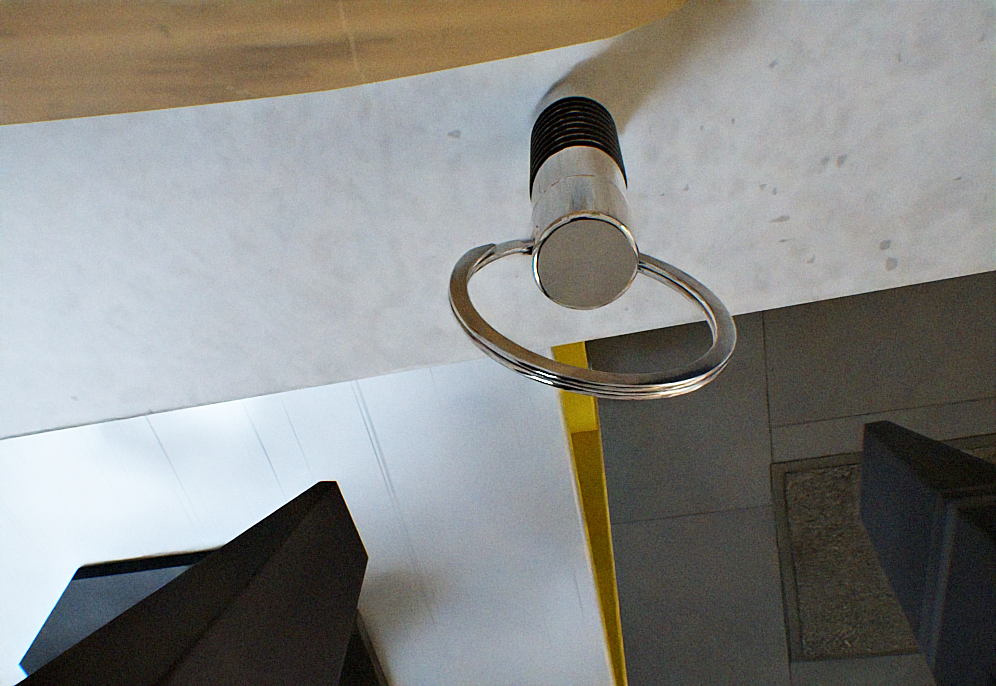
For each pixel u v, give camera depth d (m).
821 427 1.211
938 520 0.055
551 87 0.134
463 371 0.399
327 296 0.157
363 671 0.514
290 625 0.063
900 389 1.169
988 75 0.131
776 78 0.132
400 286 0.155
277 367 0.167
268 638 0.060
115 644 0.054
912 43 0.128
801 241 0.146
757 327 1.125
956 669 0.057
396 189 0.145
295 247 0.152
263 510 0.456
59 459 0.442
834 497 1.273
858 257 0.148
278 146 0.141
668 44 0.130
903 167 0.139
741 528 1.328
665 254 0.149
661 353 1.155
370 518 0.456
